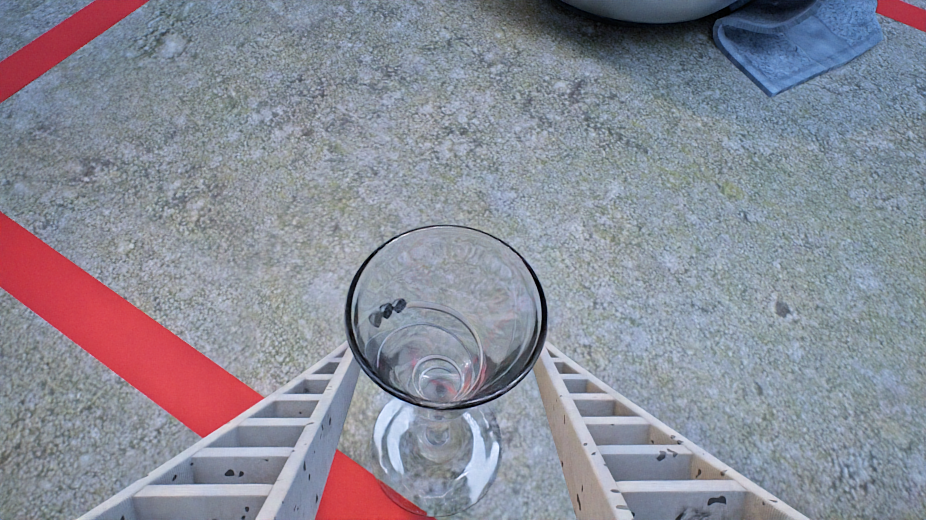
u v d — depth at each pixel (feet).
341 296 0.979
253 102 1.183
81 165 1.075
